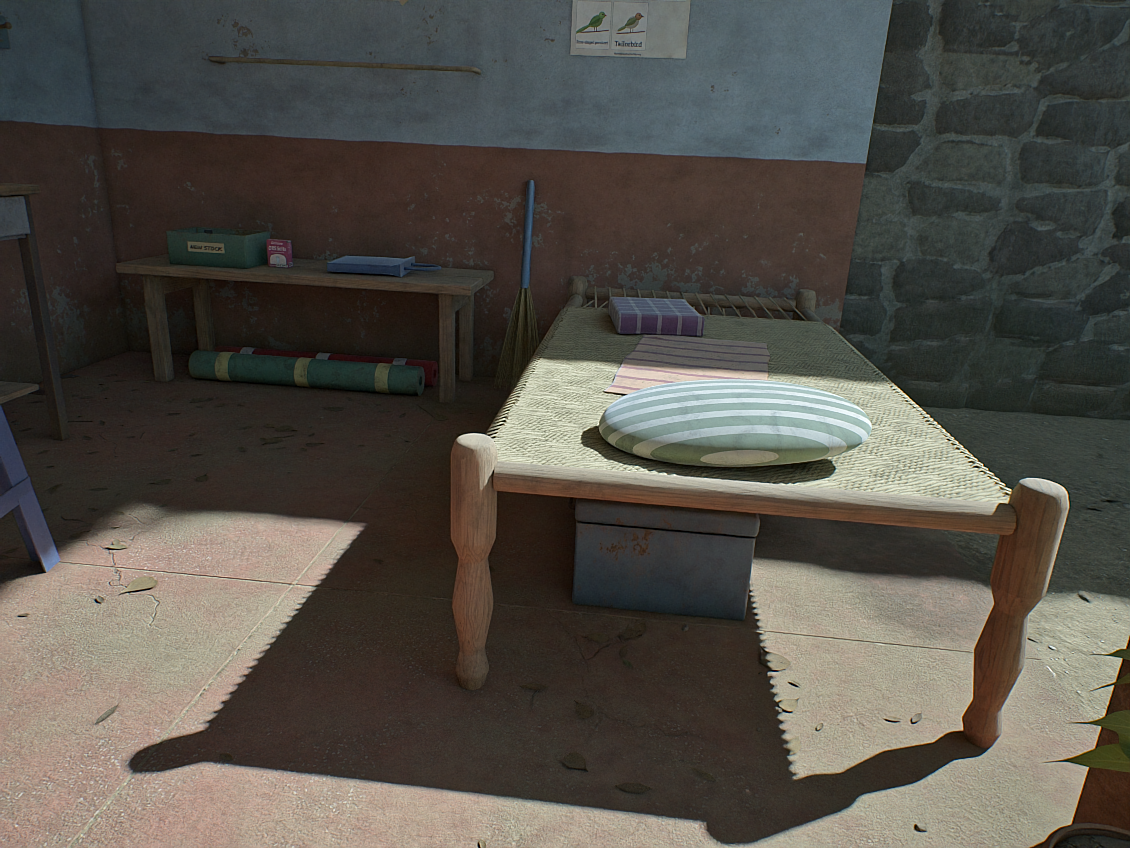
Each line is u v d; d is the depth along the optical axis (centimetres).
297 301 325.0
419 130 298.4
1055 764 124.9
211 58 288.3
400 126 298.8
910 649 152.8
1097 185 281.0
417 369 292.7
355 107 298.4
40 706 127.2
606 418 140.2
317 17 290.1
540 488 121.9
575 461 130.4
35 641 143.2
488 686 136.4
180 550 176.9
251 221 316.6
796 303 289.6
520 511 203.9
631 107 287.7
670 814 111.5
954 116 277.9
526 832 107.5
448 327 279.7
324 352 330.6
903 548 193.7
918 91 277.7
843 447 127.7
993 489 127.7
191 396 283.5
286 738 122.5
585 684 138.1
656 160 292.4
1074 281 291.1
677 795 114.9
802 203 291.4
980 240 290.5
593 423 150.5
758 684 140.3
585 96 288.2
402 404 284.7
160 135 310.0
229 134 306.9
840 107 280.1
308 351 331.3
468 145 298.2
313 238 316.0
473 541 124.5
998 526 115.5
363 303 322.1
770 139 285.9
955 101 276.7
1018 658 120.9
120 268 283.3
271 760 118.0
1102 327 294.9
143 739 121.1
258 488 210.5
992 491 127.0
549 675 140.0
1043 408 306.3
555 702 133.2
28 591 158.7
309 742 121.8
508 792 114.0
